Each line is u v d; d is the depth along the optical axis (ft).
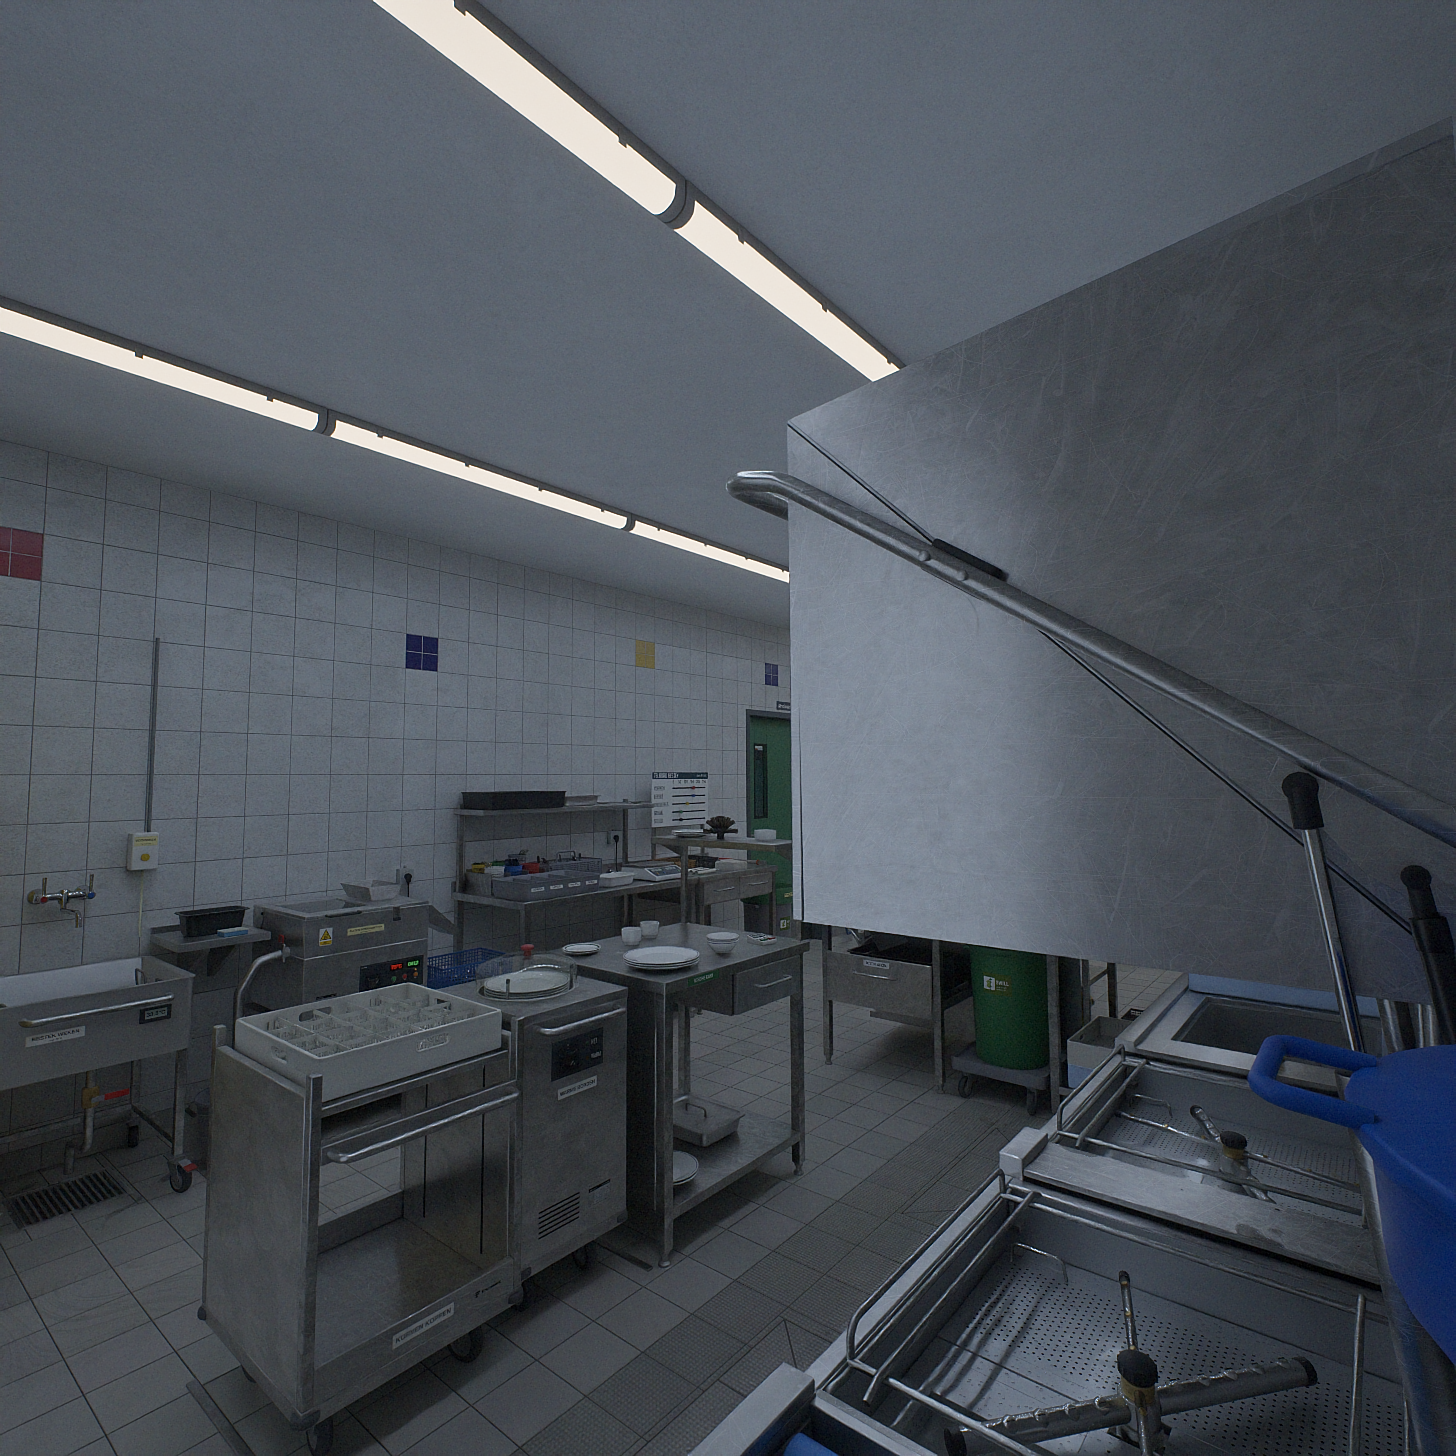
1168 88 5.300
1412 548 2.027
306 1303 5.737
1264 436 2.242
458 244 6.809
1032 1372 3.560
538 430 10.458
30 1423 6.406
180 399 9.553
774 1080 13.562
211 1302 6.772
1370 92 5.339
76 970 10.792
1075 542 2.544
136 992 9.746
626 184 5.762
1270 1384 3.341
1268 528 2.223
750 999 9.583
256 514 13.047
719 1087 13.268
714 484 12.420
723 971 9.226
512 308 7.740
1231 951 2.224
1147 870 2.367
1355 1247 3.851
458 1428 6.333
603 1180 8.169
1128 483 2.457
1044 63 5.108
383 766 14.487
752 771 23.476
